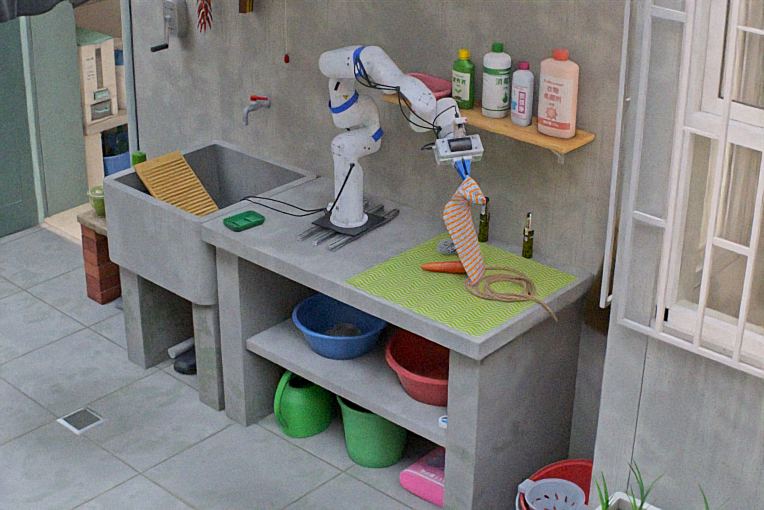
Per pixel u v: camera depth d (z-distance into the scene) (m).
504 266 3.895
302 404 4.350
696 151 2.922
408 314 3.609
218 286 4.296
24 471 4.160
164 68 5.038
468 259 3.722
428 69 4.066
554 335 3.836
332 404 4.616
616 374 3.218
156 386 4.708
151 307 4.746
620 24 3.509
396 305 3.651
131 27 5.104
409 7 4.036
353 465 4.259
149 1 4.971
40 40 5.816
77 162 6.214
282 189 4.455
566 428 4.096
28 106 5.825
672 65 2.816
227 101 4.824
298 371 4.169
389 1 4.087
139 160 5.173
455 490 3.787
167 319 4.830
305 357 4.209
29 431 4.395
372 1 4.139
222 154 4.880
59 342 5.001
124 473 4.176
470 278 3.795
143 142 5.302
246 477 4.178
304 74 4.477
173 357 4.865
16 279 5.521
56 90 5.979
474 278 3.734
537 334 3.751
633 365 3.170
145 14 5.016
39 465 4.198
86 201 6.333
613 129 3.643
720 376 2.991
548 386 3.906
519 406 3.799
